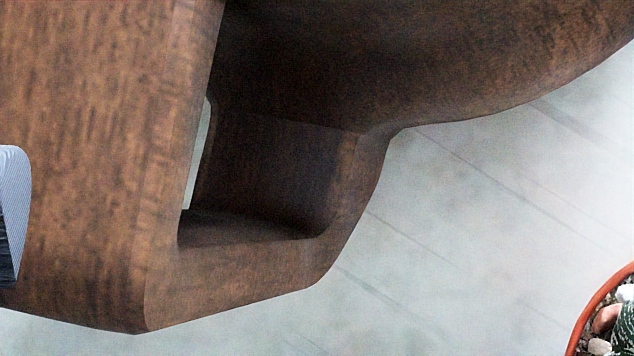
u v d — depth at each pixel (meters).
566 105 0.287
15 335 0.307
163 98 0.126
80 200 0.128
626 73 0.285
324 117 0.210
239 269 0.161
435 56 0.199
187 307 0.142
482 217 0.289
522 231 0.287
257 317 0.296
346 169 0.213
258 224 0.194
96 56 0.127
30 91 0.128
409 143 0.292
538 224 0.286
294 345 0.295
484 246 0.288
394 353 0.290
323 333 0.294
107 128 0.127
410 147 0.292
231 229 0.172
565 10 0.198
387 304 0.291
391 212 0.292
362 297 0.292
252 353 0.296
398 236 0.292
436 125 0.291
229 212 0.209
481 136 0.290
